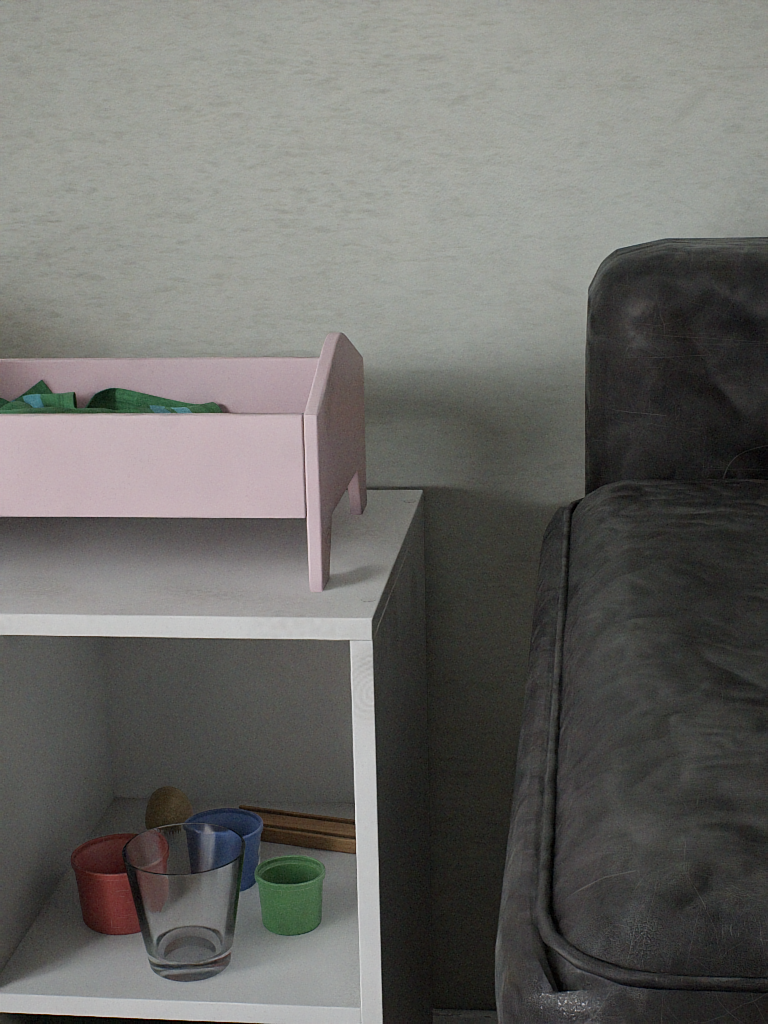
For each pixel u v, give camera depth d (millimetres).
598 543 1104
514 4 1392
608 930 639
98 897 1310
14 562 1286
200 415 1178
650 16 1383
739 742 753
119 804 1554
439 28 1403
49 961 1282
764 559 1035
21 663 1314
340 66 1419
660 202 1417
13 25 1440
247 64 1427
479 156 1424
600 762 759
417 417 1481
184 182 1455
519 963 647
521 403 1469
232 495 1188
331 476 1230
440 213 1438
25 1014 1325
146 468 1191
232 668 1529
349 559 1274
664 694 806
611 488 1227
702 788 716
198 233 1464
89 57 1439
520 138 1417
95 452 1192
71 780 1442
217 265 1469
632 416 1292
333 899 1369
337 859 1437
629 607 932
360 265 1456
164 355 1493
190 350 1489
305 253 1459
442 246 1445
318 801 1550
